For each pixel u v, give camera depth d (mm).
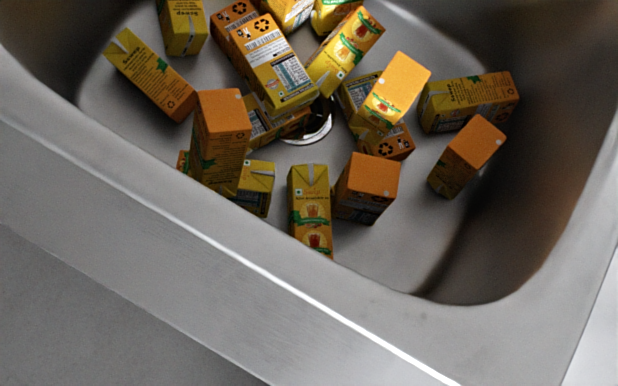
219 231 436
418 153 749
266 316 427
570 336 448
